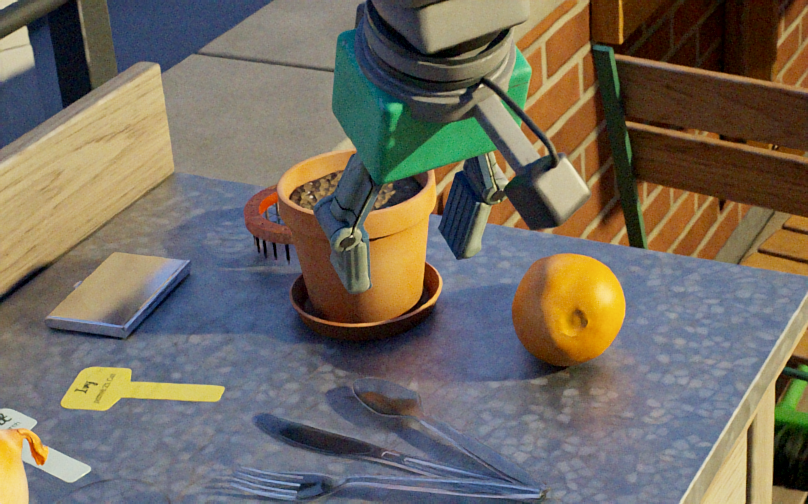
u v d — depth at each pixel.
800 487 2.434
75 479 1.016
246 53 1.866
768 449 1.202
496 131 0.750
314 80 1.787
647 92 1.723
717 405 1.036
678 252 2.703
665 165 1.774
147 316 1.179
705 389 1.052
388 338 1.131
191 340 1.147
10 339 1.165
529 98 2.087
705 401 1.040
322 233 1.093
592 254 1.210
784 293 1.144
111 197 1.307
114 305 1.176
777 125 1.654
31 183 1.221
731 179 1.735
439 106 0.748
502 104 0.777
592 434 1.019
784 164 1.693
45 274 1.242
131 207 1.327
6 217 1.203
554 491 0.973
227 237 1.272
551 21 2.110
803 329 1.150
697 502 0.984
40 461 0.962
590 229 2.342
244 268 1.229
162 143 1.355
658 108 1.724
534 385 1.069
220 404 1.076
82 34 1.568
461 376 1.084
